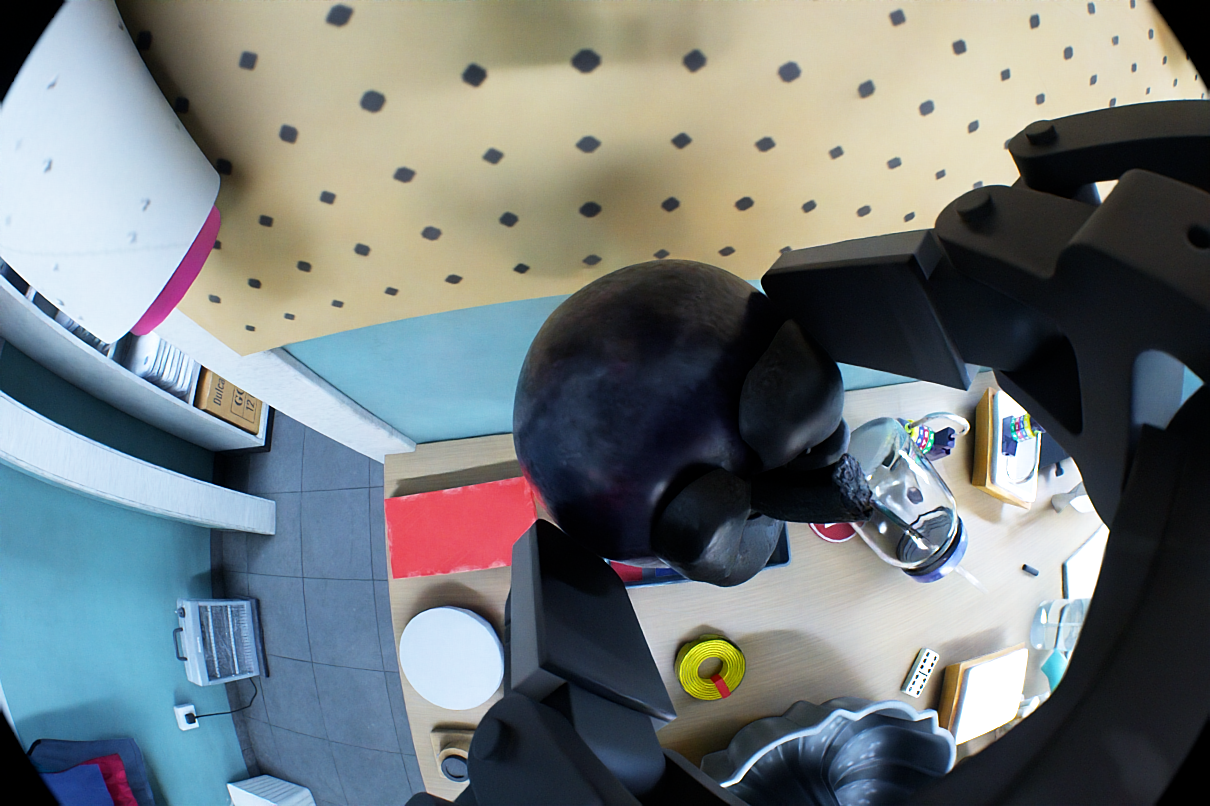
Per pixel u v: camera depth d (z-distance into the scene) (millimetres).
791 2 56
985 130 79
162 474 670
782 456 55
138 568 655
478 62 68
